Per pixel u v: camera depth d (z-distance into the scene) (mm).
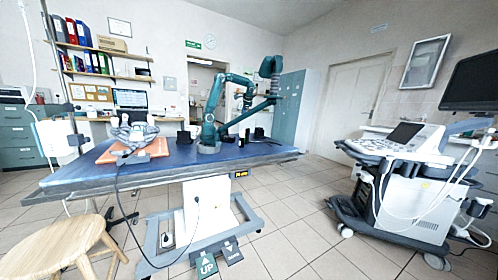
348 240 1151
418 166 831
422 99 1784
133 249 986
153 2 2444
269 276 876
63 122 793
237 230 1060
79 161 621
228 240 983
